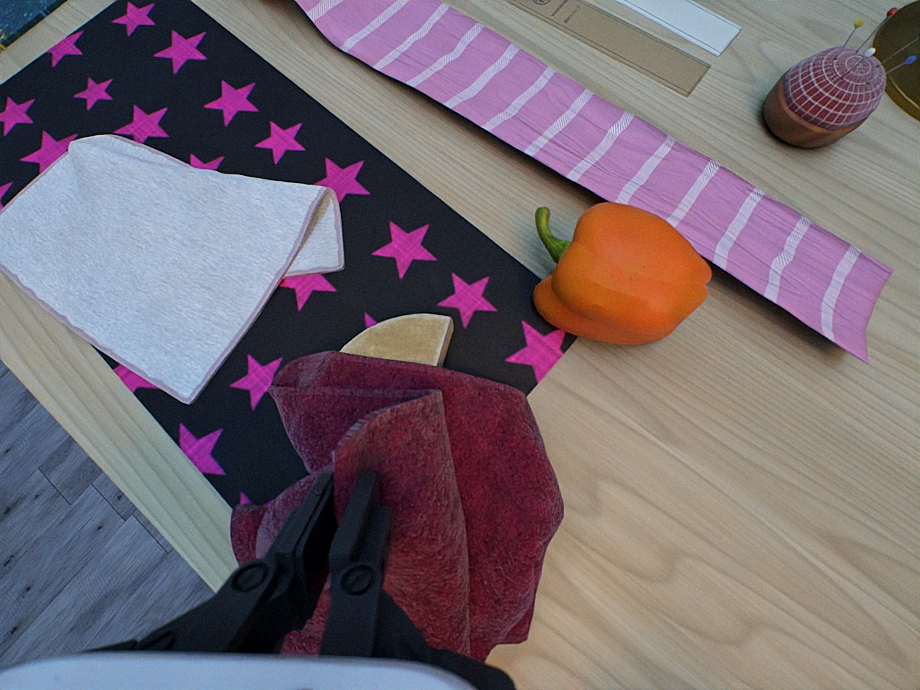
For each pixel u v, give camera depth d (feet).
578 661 0.666
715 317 0.803
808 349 0.780
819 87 0.782
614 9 1.010
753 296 0.811
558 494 0.651
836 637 0.661
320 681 0.205
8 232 0.897
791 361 0.775
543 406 0.772
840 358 0.773
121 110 0.984
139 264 0.832
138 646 0.280
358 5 1.012
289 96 0.975
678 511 0.717
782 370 0.772
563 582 0.696
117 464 0.775
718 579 0.688
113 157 0.837
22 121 0.987
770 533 0.703
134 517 3.056
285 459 0.762
